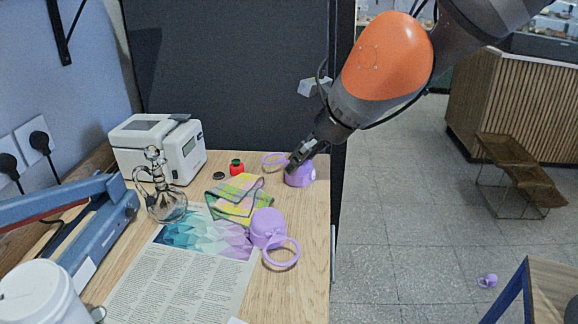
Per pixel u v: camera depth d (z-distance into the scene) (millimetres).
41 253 470
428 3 3785
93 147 697
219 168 713
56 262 386
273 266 462
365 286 1436
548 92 1907
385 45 401
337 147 830
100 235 452
